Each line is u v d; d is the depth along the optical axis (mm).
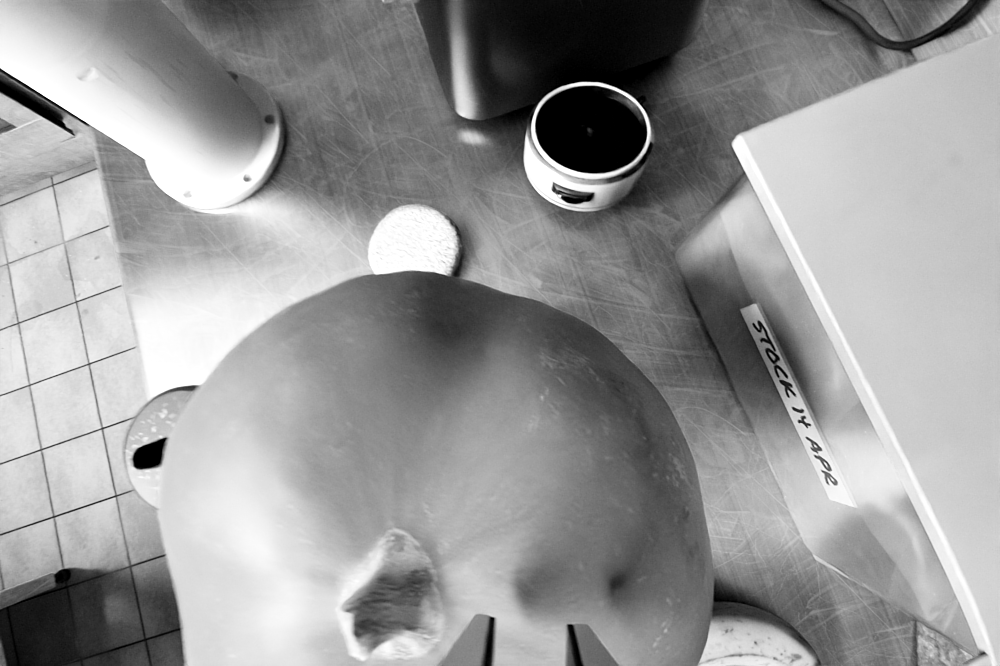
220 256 397
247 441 166
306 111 406
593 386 177
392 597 151
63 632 1291
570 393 173
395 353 177
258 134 391
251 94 401
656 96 378
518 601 151
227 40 422
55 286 1420
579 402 171
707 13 382
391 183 390
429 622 156
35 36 233
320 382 170
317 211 394
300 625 165
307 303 200
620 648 151
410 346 180
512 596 151
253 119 383
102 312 1394
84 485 1336
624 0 298
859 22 365
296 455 163
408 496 164
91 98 277
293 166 401
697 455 343
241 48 419
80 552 1313
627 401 177
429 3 312
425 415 171
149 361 392
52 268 1428
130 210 411
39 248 1440
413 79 400
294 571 163
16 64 246
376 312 187
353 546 162
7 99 1067
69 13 235
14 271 1439
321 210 393
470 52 305
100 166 419
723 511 337
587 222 371
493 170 383
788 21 375
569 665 129
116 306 1392
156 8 282
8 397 1391
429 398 174
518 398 173
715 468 341
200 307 394
